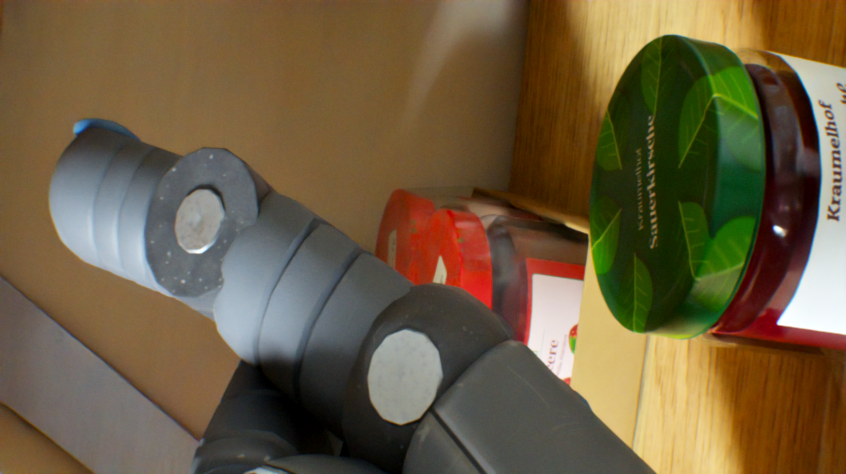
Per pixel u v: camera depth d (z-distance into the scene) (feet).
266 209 0.598
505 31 2.077
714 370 1.350
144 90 1.868
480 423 0.501
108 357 1.882
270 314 0.574
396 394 0.527
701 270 0.904
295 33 1.946
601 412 1.497
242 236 0.592
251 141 1.934
